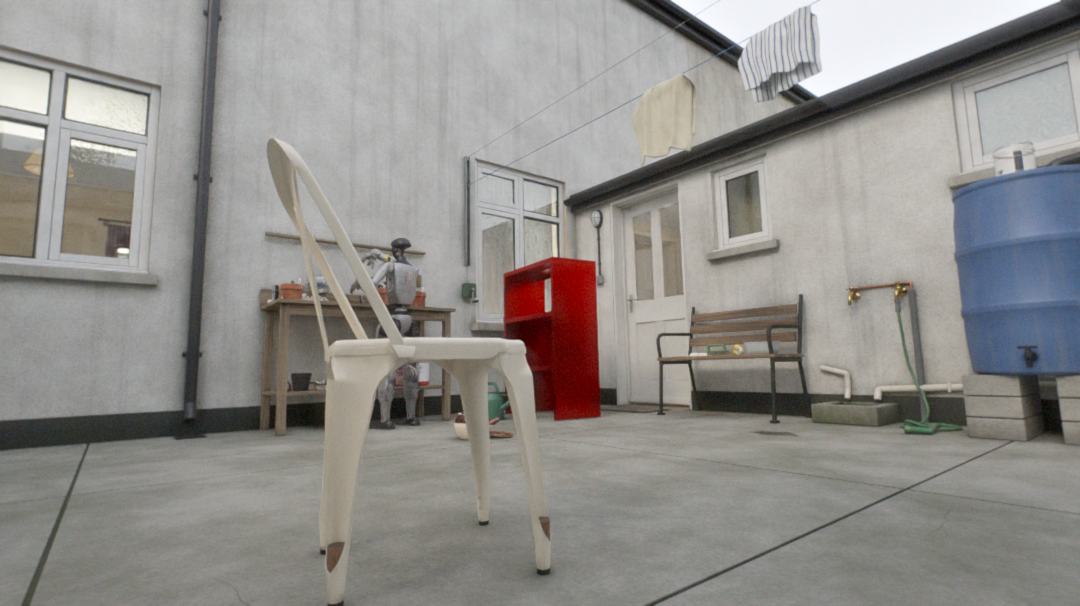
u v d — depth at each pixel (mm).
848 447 2369
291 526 1338
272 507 1532
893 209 3399
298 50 4123
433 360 1302
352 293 3787
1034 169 2434
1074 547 1077
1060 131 2855
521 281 4662
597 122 6196
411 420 3698
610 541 1171
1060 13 2711
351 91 4356
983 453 2158
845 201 3629
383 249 4328
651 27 7071
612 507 1451
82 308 3162
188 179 3571
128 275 3271
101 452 2722
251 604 892
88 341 3162
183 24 3653
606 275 5379
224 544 1209
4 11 3091
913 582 923
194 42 3683
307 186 885
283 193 1189
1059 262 2353
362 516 1416
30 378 2991
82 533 1320
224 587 966
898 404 3302
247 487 1808
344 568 876
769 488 1631
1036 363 2377
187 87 3627
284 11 4089
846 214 3619
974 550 1071
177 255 3486
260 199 3837
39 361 3021
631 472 1919
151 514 1485
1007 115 3032
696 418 3763
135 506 1580
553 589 925
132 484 1901
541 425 3526
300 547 1177
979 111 3133
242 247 3730
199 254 3492
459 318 4758
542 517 1020
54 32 3220
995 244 2507
